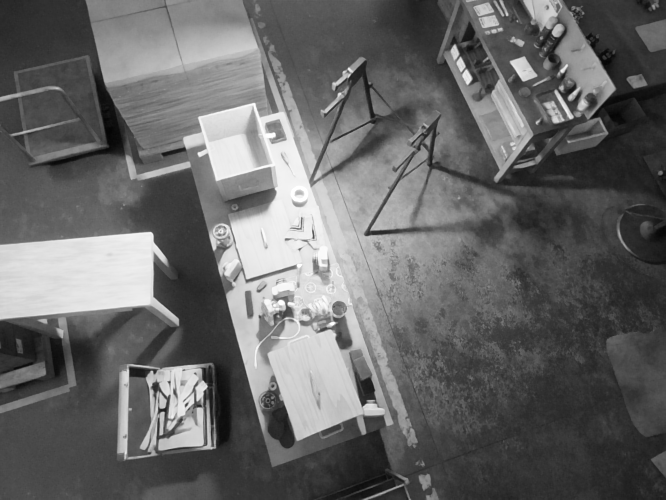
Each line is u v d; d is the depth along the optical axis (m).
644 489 3.379
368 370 2.842
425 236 3.928
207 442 3.263
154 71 3.230
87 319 3.613
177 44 3.308
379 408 2.843
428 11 4.681
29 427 3.360
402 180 4.084
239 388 3.494
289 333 3.034
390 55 4.496
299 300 3.103
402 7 4.685
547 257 3.908
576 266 3.893
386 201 3.629
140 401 3.219
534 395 3.556
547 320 3.741
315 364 2.633
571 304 3.789
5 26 4.438
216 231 3.063
